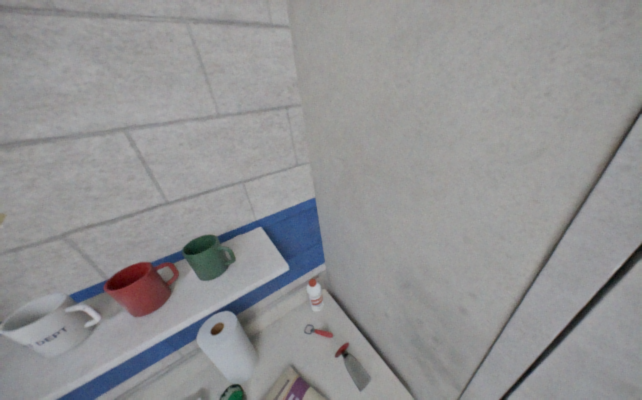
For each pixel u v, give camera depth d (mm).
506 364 397
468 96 295
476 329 432
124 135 474
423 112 357
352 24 410
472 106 295
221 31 505
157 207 562
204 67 511
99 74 421
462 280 417
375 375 779
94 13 391
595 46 197
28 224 440
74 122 425
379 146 469
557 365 328
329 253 974
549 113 237
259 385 780
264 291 904
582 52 204
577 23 200
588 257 249
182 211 601
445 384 593
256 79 586
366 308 855
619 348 260
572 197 246
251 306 892
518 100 254
